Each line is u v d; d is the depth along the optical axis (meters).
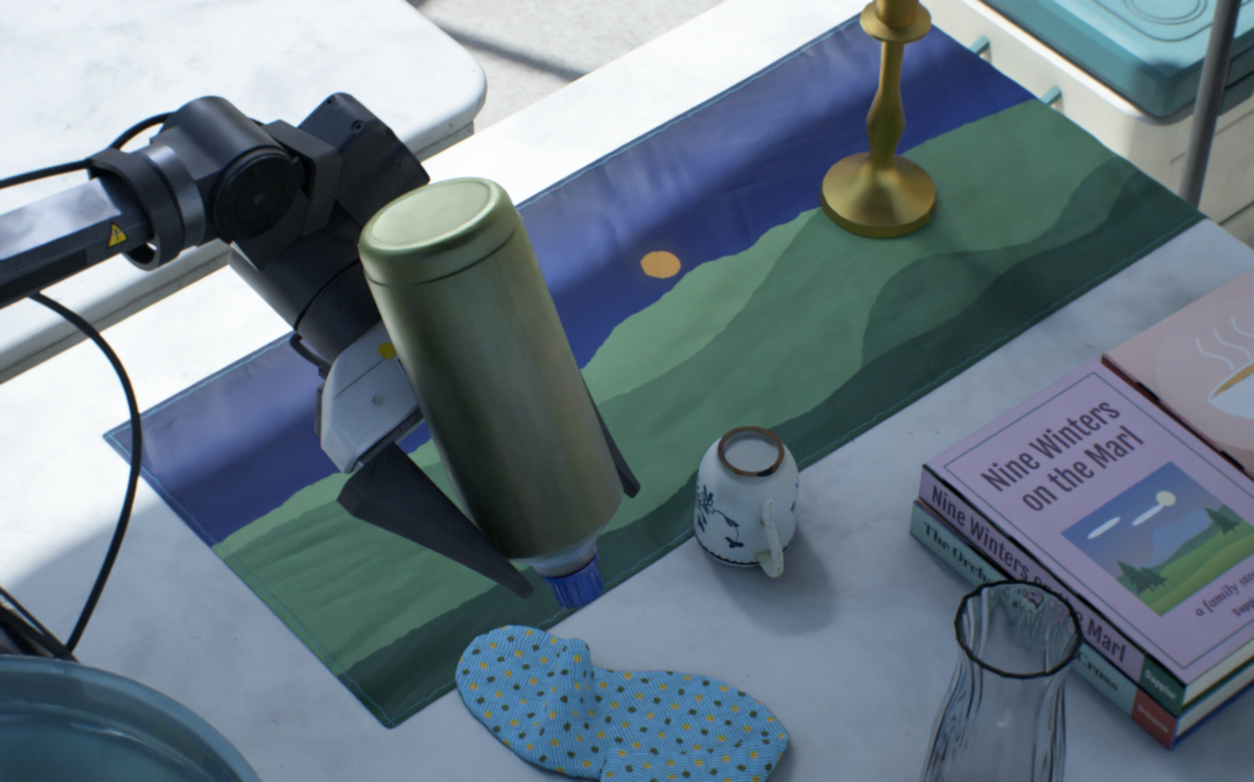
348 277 1.522
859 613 1.782
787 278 1.987
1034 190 2.053
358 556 1.809
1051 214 2.036
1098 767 1.704
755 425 1.891
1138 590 1.720
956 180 2.060
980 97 2.123
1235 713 1.733
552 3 3.376
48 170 1.443
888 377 1.923
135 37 2.160
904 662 1.756
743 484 1.764
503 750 1.707
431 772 1.695
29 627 1.505
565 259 1.998
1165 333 1.913
